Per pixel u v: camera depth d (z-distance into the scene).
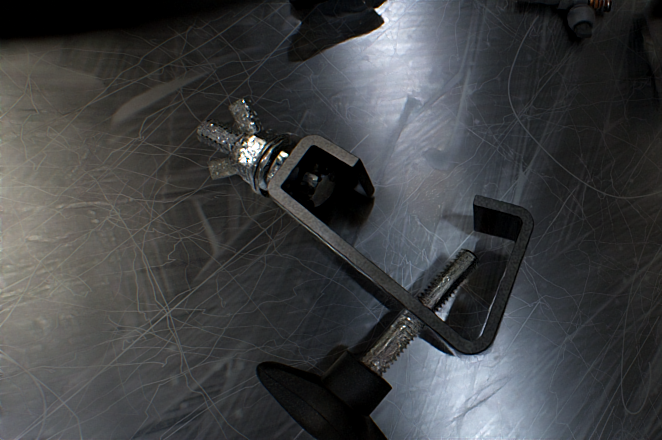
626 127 0.264
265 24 0.223
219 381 0.192
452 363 0.216
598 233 0.248
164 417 0.186
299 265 0.207
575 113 0.258
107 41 0.206
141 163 0.200
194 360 0.191
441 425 0.210
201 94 0.210
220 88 0.213
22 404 0.179
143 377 0.187
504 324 0.226
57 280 0.187
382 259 0.217
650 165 0.264
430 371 0.213
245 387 0.194
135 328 0.189
